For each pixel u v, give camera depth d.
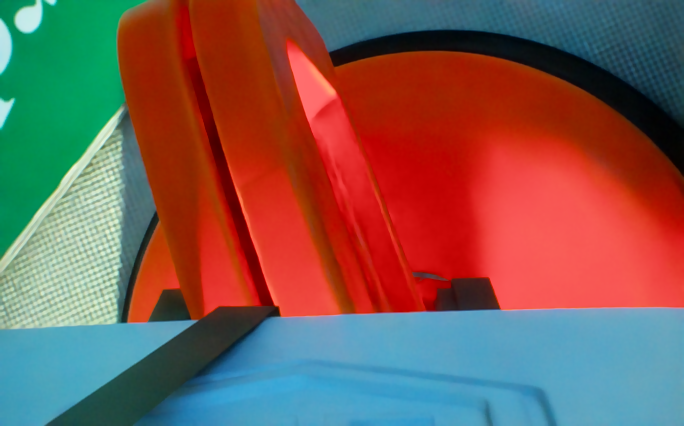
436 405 0.137
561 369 0.144
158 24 0.236
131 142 0.331
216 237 0.221
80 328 0.164
